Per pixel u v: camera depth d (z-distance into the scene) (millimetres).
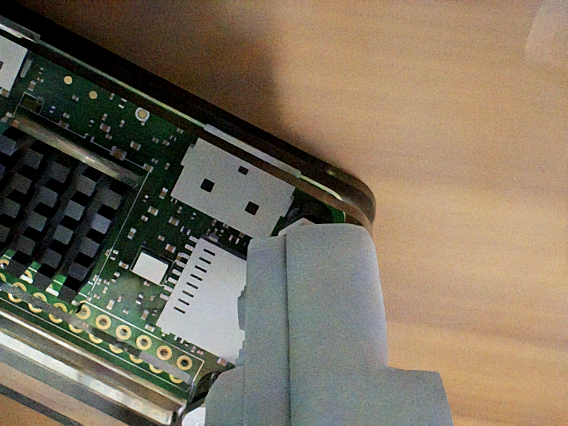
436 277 144
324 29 136
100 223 132
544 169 138
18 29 135
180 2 137
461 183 140
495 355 146
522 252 142
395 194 141
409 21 135
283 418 87
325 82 138
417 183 140
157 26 138
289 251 105
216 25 137
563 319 144
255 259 105
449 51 135
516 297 144
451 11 134
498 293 144
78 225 135
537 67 135
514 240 141
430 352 147
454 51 135
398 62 136
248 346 95
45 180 137
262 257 106
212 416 90
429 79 137
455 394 148
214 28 137
